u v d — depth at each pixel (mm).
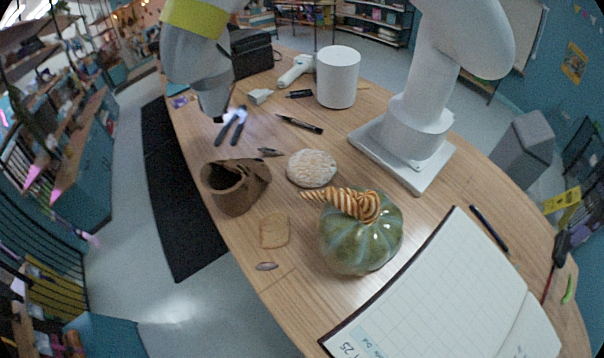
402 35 3409
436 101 264
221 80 273
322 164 357
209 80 261
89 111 1608
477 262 232
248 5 5169
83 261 1048
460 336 171
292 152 399
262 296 244
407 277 237
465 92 2454
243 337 888
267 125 455
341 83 418
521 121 913
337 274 260
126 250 1169
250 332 908
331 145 407
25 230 472
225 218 317
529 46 1381
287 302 239
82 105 1920
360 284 249
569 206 806
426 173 336
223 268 1137
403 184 340
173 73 200
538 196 1222
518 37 1477
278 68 654
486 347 146
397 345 183
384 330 198
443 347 168
